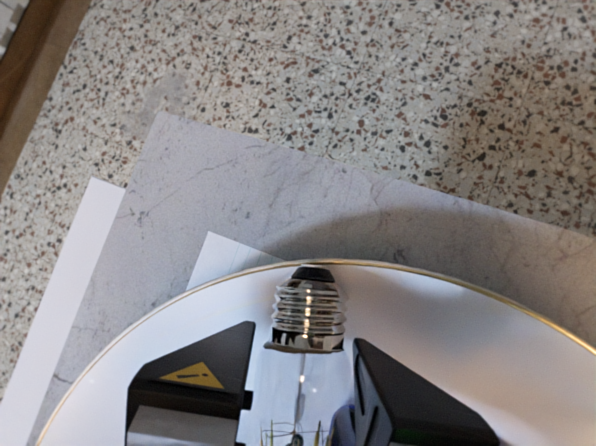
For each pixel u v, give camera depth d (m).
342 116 1.152
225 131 0.253
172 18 1.368
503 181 1.014
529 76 1.041
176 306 0.181
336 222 0.226
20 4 1.330
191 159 0.256
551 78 1.026
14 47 1.449
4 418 0.263
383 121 1.120
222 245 0.240
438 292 0.157
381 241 0.218
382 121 1.120
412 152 1.085
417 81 1.114
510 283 0.198
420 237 0.213
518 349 0.153
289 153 0.240
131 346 0.187
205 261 0.241
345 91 1.163
